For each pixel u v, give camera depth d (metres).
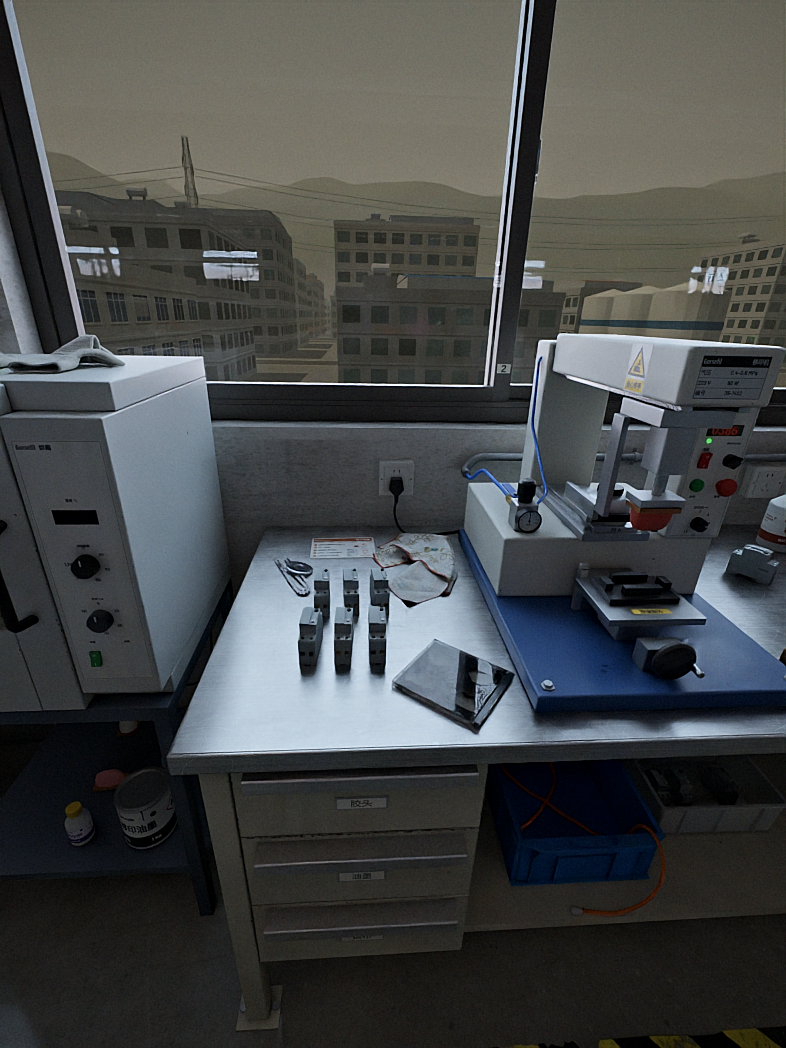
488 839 1.083
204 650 1.387
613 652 0.733
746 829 1.108
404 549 1.053
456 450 1.187
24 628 0.700
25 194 0.993
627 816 1.069
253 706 0.657
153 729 1.323
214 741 0.602
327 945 0.820
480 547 0.988
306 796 0.665
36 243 1.031
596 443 1.008
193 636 0.951
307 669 0.727
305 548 1.103
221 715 0.641
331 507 1.229
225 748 0.592
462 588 0.955
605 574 0.836
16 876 0.979
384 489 1.181
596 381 0.763
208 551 1.048
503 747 0.607
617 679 0.678
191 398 0.946
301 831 0.695
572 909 0.948
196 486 0.973
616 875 1.007
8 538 0.674
